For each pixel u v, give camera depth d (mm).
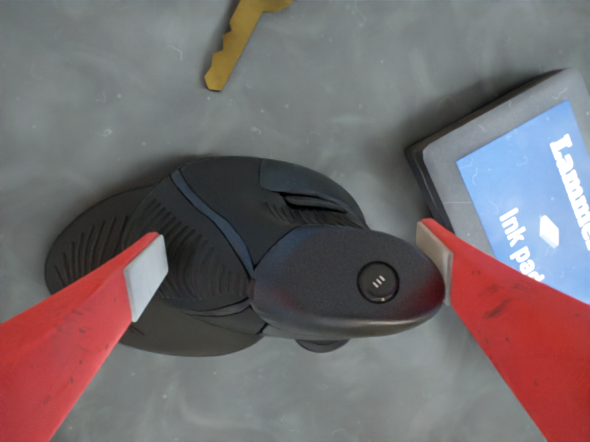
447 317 182
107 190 149
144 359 159
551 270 169
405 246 97
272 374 170
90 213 144
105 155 147
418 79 166
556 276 170
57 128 143
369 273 94
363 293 94
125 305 94
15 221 145
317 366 173
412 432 186
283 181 137
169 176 139
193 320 155
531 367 63
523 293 72
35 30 138
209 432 168
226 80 150
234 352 161
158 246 114
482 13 167
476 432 193
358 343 176
